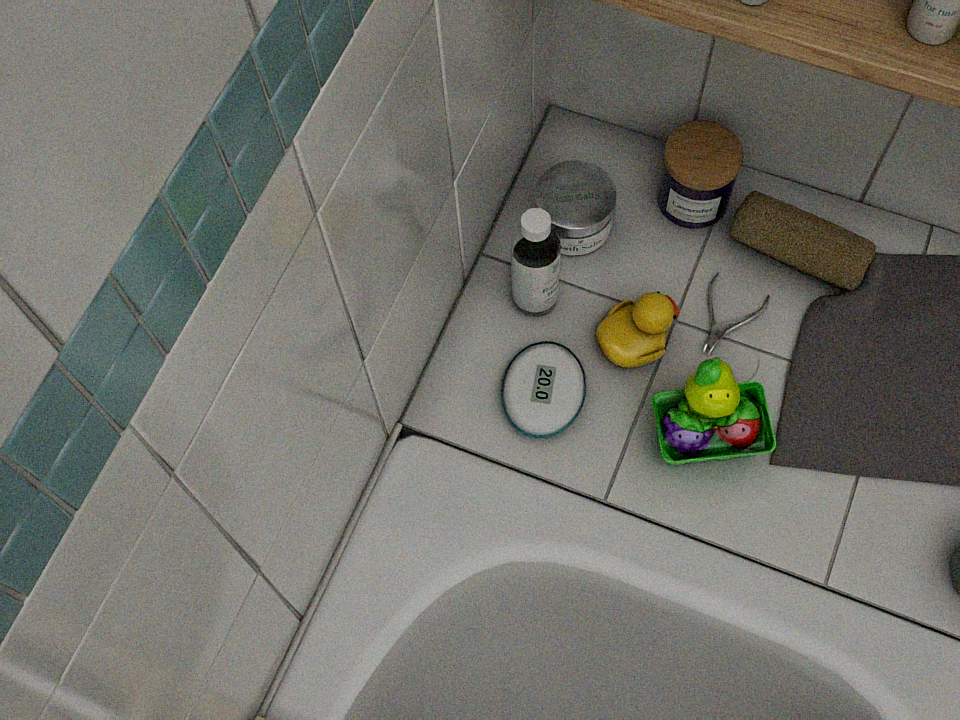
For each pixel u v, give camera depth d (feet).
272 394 2.733
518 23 3.666
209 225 2.117
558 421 3.888
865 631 3.630
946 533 3.752
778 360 4.028
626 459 3.894
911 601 3.664
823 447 3.873
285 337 2.684
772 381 3.996
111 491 2.116
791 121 4.055
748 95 4.024
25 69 1.477
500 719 4.690
